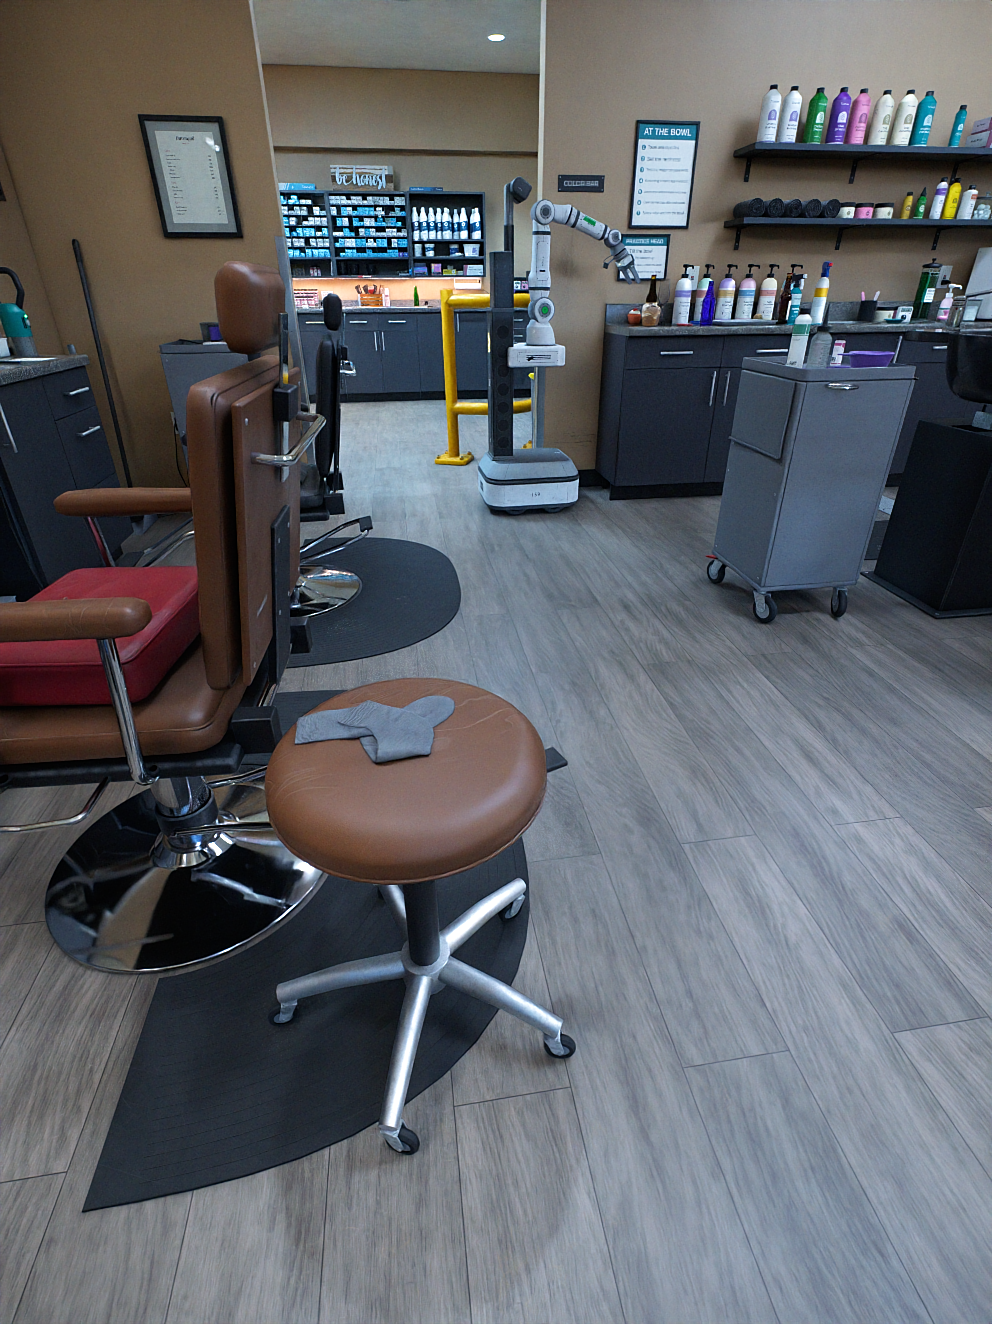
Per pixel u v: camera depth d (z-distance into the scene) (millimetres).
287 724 1825
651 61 3086
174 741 980
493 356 3234
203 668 1108
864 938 1220
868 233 3592
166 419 3515
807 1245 829
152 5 2746
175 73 2858
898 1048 1044
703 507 3637
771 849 1416
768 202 3279
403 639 2265
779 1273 806
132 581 1192
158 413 3495
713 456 3652
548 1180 892
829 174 3425
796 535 2217
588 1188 883
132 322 3279
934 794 1566
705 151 3293
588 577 2761
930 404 3696
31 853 1418
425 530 3315
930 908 1279
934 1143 927
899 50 3211
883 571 2689
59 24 2732
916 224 3395
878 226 3490
